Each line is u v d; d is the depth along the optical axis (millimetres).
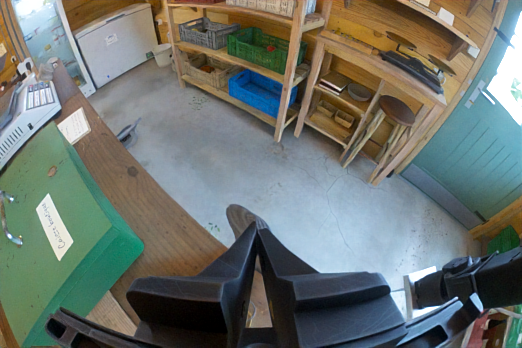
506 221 716
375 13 845
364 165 1527
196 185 1364
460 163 986
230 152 1541
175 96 1948
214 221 1224
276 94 1719
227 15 1524
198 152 1530
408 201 1338
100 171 352
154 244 282
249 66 1279
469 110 751
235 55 1341
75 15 1495
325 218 1259
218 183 1381
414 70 791
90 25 1520
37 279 130
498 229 833
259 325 224
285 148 1585
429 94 738
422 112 998
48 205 190
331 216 1267
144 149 1530
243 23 1498
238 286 63
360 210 1294
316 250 1136
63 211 189
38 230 167
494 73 482
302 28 891
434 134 1051
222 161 1490
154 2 1790
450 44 632
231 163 1482
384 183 1431
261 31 1363
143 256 269
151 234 291
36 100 392
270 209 1287
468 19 442
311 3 951
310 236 1188
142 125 1692
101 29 1599
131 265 258
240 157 1517
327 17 1037
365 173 1480
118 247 212
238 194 1340
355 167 1510
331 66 1312
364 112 1112
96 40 1636
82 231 179
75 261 158
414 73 782
